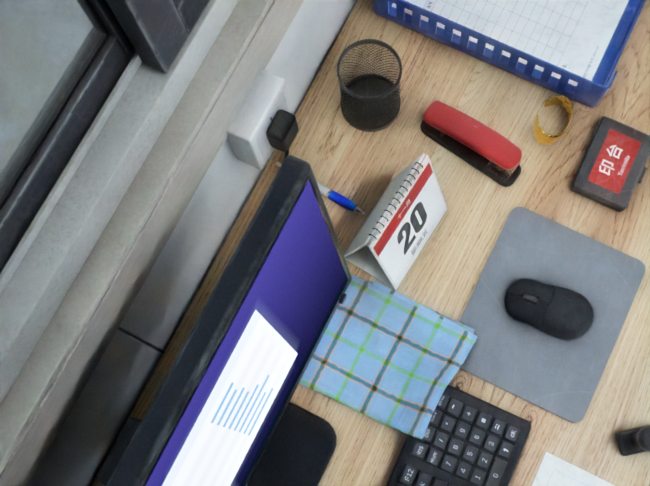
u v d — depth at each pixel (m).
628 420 0.959
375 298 0.992
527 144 1.042
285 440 0.946
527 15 1.080
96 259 0.742
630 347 0.980
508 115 1.052
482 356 0.975
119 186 0.740
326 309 0.829
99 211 0.725
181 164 0.774
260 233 0.572
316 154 1.042
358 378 0.970
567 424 0.959
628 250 1.008
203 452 0.636
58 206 0.712
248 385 0.675
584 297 0.960
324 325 0.852
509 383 0.967
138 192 0.756
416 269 1.005
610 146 1.021
